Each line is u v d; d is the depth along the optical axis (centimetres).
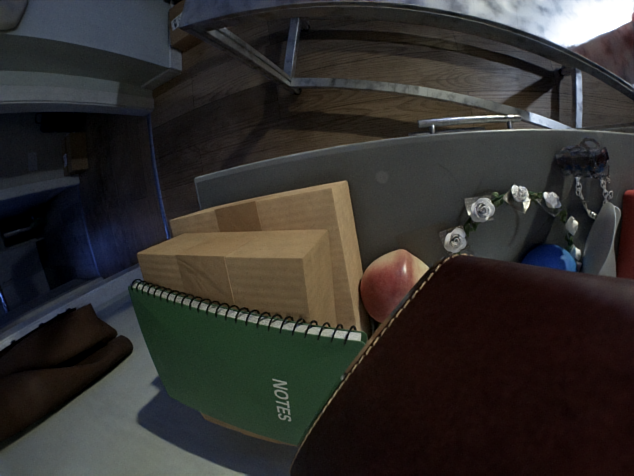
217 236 22.5
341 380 6.5
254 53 61.4
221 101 111.9
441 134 25.4
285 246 17.8
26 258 177.5
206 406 20.8
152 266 18.8
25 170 103.2
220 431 33.5
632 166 18.4
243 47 56.4
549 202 21.2
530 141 22.8
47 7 30.4
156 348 20.1
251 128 112.0
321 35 94.4
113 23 64.0
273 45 99.8
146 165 131.8
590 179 21.3
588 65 24.2
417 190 27.4
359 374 5.8
